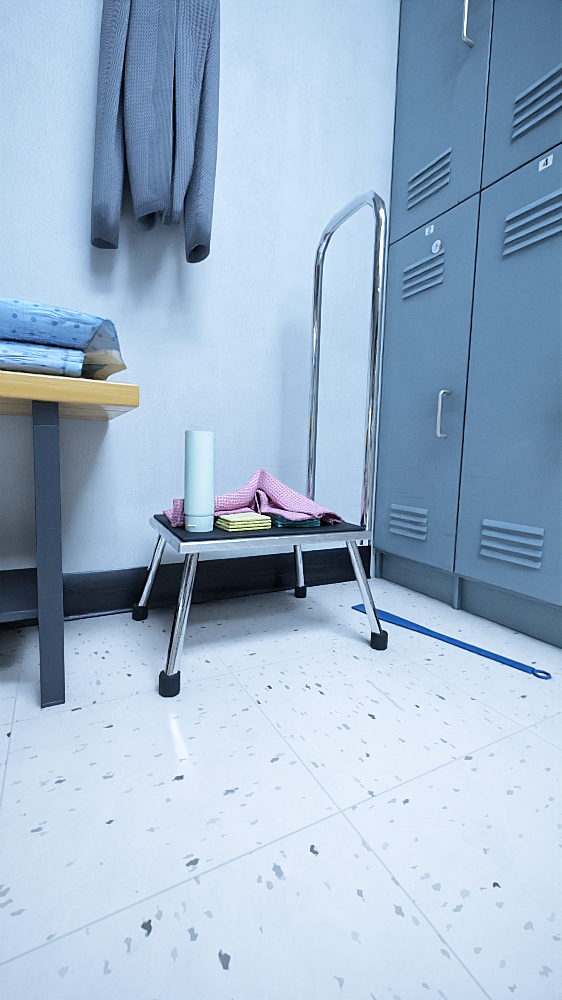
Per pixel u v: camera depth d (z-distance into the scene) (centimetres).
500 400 89.5
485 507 93.2
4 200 77.7
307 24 101.2
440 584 108.3
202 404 98.7
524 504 85.4
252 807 43.5
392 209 116.3
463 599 102.3
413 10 108.2
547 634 85.0
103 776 47.0
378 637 79.3
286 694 64.2
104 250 86.0
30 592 67.0
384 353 120.3
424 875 36.9
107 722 56.4
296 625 90.3
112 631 84.7
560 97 77.8
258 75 97.0
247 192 98.6
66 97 80.5
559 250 78.5
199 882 35.7
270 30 97.2
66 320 54.7
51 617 58.3
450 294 100.1
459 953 31.1
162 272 91.6
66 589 88.9
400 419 115.4
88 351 60.7
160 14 73.3
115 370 64.5
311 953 30.9
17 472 82.9
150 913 33.2
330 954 30.8
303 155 104.1
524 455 85.2
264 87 97.9
